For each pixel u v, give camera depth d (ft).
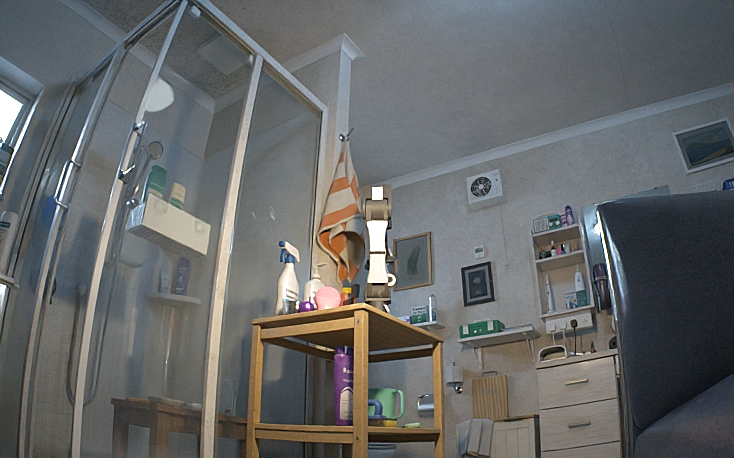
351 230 6.171
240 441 5.003
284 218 6.982
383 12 7.477
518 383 8.733
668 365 1.403
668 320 1.459
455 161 11.493
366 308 4.019
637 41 7.612
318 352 5.316
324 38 8.004
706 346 1.333
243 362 6.296
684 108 8.868
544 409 7.215
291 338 6.022
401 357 5.422
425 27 7.767
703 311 1.383
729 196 1.612
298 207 6.915
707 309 1.377
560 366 7.163
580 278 8.371
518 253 9.868
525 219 10.086
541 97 9.305
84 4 6.676
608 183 9.328
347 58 8.163
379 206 4.865
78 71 6.640
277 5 7.278
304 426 3.830
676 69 8.121
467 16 7.501
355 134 10.586
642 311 1.547
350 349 4.177
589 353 7.468
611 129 9.730
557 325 8.233
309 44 8.125
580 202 9.531
